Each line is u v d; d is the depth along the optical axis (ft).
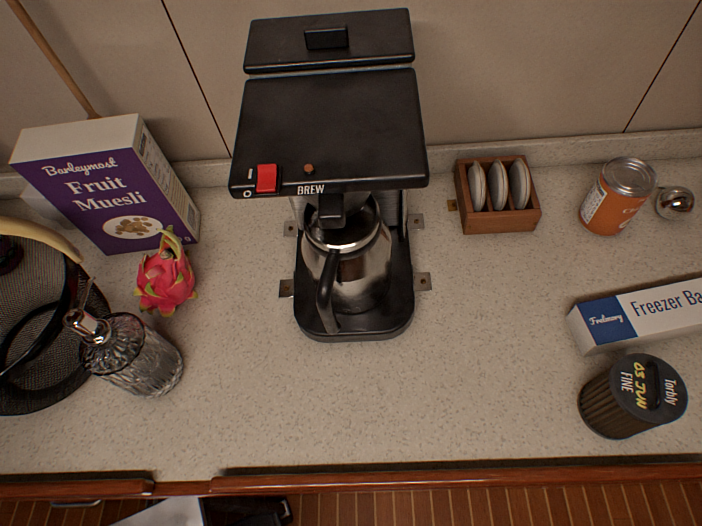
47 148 1.907
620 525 4.138
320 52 1.488
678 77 2.178
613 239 2.348
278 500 4.278
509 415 1.932
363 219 2.054
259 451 1.926
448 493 4.370
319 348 2.149
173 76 2.117
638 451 1.825
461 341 2.118
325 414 1.988
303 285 2.207
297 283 2.216
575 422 1.899
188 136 2.442
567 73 2.146
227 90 2.191
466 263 2.335
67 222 2.580
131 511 4.481
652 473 1.685
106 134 1.928
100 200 2.128
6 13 1.847
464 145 2.502
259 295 2.321
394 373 2.061
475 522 4.229
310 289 2.193
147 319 2.294
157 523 2.231
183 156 2.571
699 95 2.274
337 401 2.013
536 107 2.318
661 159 2.602
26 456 1.983
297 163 1.284
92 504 2.762
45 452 1.986
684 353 2.017
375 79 1.452
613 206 2.156
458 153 2.520
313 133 1.343
